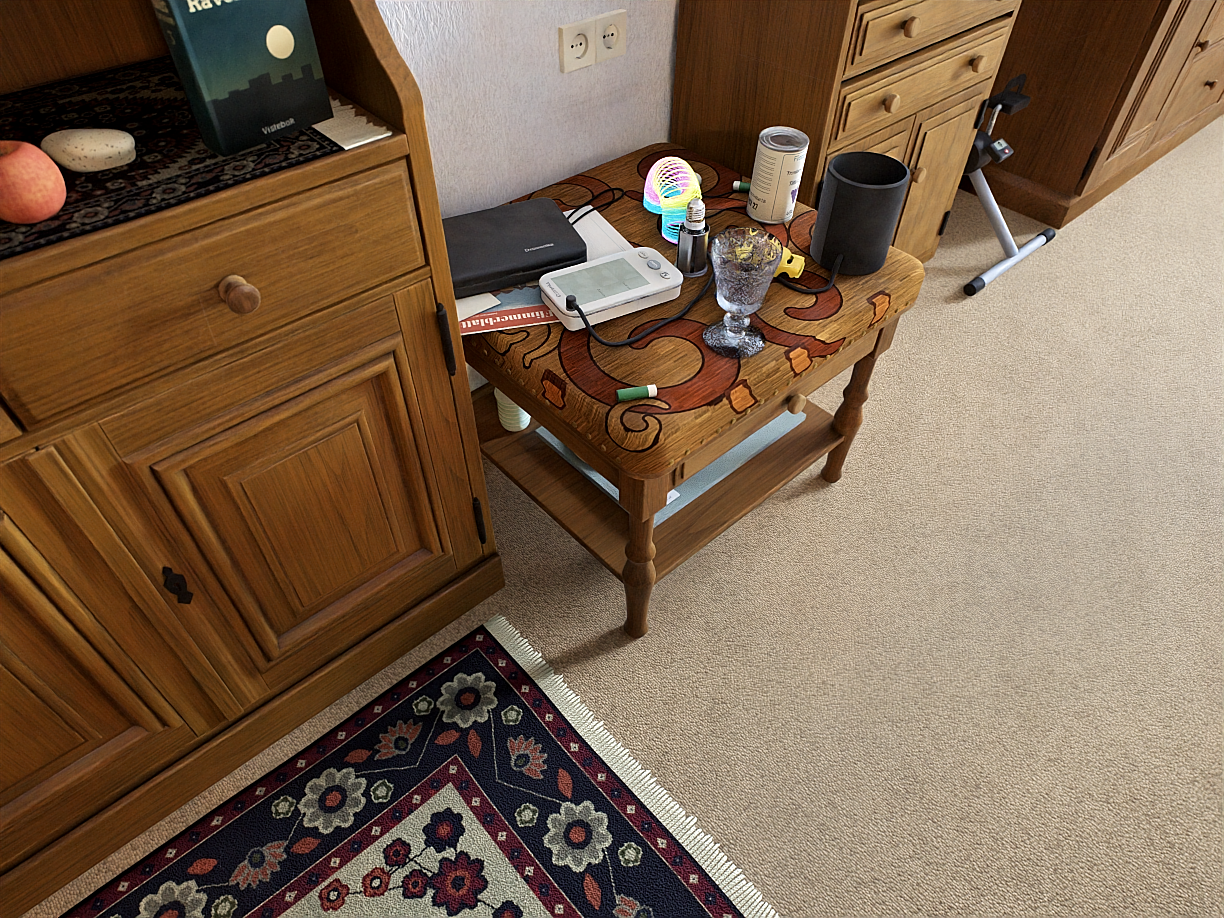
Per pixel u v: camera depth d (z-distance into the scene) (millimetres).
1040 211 2210
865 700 1219
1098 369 1777
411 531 1128
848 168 1156
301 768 1135
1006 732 1185
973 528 1457
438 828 1080
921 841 1077
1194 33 1991
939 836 1082
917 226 1723
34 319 647
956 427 1643
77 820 999
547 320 1081
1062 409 1684
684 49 1435
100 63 888
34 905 1008
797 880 1042
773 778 1135
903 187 1085
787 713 1204
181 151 746
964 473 1552
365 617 1164
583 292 1077
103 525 788
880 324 1170
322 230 776
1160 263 2082
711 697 1221
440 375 996
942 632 1304
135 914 1004
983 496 1511
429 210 850
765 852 1066
